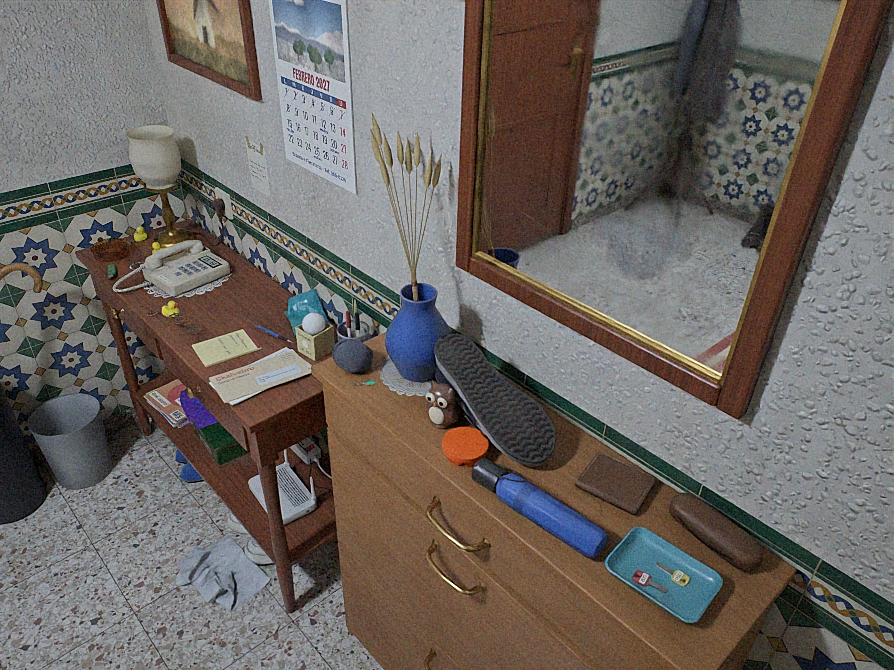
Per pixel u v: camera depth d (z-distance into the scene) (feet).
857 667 3.517
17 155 6.674
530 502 3.626
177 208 8.011
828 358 3.023
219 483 7.117
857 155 2.643
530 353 4.484
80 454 7.656
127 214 7.646
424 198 4.701
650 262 3.475
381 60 4.497
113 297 6.944
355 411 4.556
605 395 4.120
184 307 6.437
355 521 5.273
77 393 7.958
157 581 6.971
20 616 6.618
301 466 7.346
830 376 3.047
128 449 8.482
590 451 4.163
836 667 3.613
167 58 6.914
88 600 6.776
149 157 6.756
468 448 4.033
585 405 4.281
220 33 5.885
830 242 2.835
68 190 7.123
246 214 6.911
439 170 4.302
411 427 4.292
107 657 6.307
